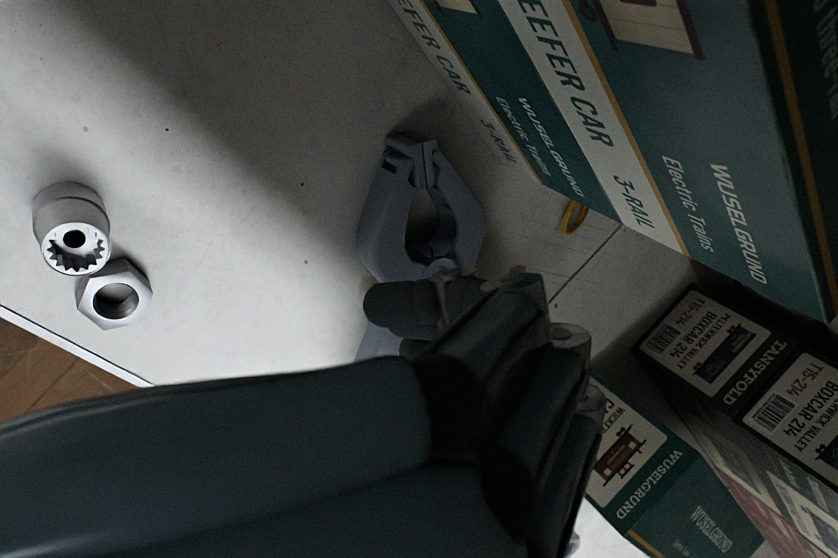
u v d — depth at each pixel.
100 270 0.307
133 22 0.277
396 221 0.357
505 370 0.119
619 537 0.750
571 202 0.459
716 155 0.208
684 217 0.266
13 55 0.261
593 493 0.493
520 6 0.227
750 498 0.778
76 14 0.266
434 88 0.366
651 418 0.501
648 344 0.577
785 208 0.203
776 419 0.484
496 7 0.243
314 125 0.339
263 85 0.317
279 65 0.317
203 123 0.310
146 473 0.089
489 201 0.424
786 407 0.485
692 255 0.293
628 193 0.291
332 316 0.400
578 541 0.666
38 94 0.271
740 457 0.608
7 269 0.295
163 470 0.089
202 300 0.351
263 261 0.359
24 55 0.263
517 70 0.275
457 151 0.393
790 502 0.592
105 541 0.088
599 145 0.272
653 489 0.471
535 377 0.145
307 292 0.383
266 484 0.093
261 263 0.359
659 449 0.484
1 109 0.267
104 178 0.299
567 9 0.206
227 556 0.092
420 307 0.172
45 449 0.088
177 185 0.317
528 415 0.131
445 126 0.381
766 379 0.504
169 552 0.091
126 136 0.296
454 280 0.166
